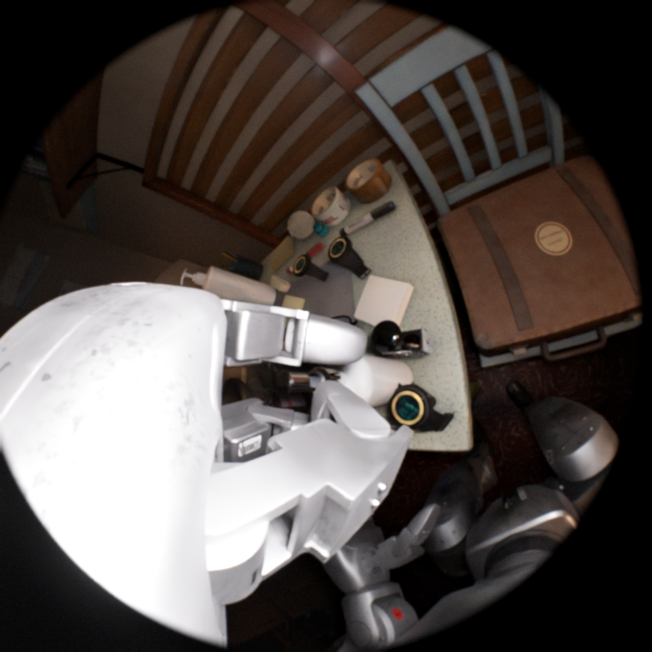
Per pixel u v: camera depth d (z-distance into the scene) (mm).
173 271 624
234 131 381
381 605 76
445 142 393
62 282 527
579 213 150
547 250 205
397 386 211
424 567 524
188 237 785
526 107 199
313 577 608
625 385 209
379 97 226
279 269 607
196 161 464
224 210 638
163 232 729
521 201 238
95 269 650
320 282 438
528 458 439
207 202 595
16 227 331
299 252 541
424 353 209
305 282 480
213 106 308
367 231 369
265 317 81
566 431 126
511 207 255
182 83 228
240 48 188
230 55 199
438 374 227
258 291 542
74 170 261
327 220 434
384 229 338
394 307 279
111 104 213
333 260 337
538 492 103
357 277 366
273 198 642
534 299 222
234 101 306
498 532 101
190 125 342
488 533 110
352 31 160
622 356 237
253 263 682
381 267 329
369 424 54
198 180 510
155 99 254
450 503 211
